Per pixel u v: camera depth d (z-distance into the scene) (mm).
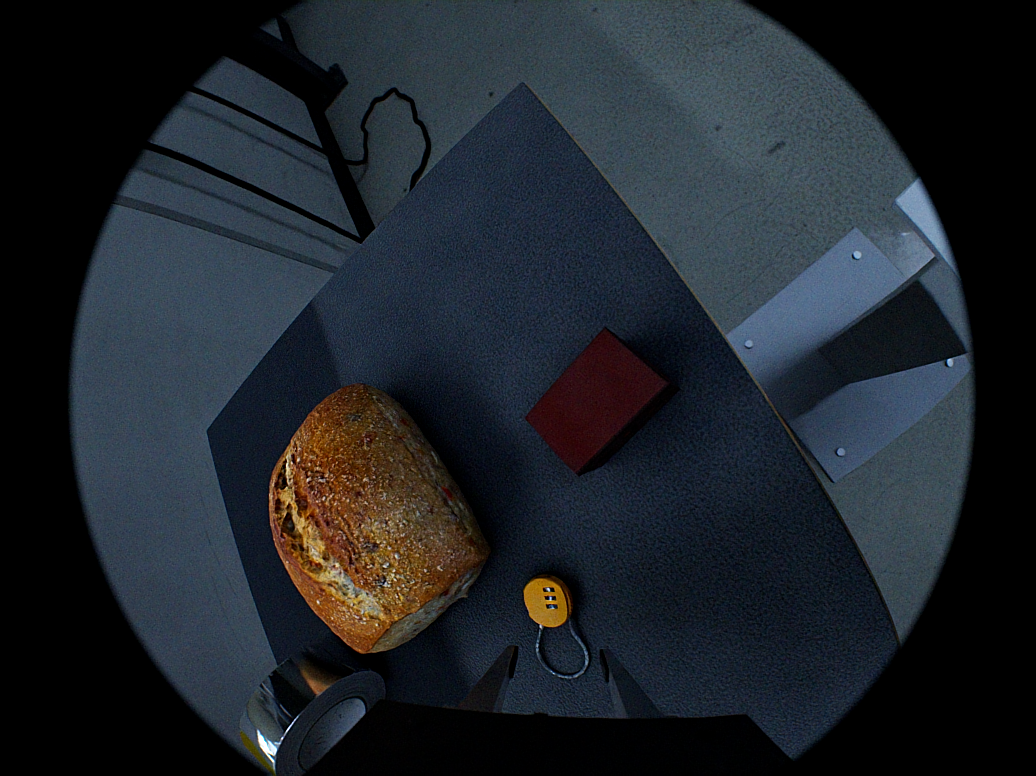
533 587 281
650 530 258
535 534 296
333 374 407
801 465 220
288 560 268
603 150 1069
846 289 790
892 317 452
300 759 290
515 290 312
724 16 910
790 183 854
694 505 247
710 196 939
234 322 745
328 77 1646
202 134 926
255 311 805
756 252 889
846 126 787
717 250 930
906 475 732
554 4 1157
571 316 289
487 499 316
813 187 830
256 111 1223
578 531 281
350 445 280
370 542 255
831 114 802
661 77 997
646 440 262
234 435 500
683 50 968
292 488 281
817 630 209
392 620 266
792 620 216
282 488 288
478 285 328
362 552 255
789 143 852
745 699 224
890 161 742
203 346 661
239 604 498
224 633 461
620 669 197
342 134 1608
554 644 285
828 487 805
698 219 951
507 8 1243
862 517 770
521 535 301
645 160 1015
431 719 124
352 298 398
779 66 853
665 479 256
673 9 977
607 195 280
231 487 502
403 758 100
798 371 833
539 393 299
